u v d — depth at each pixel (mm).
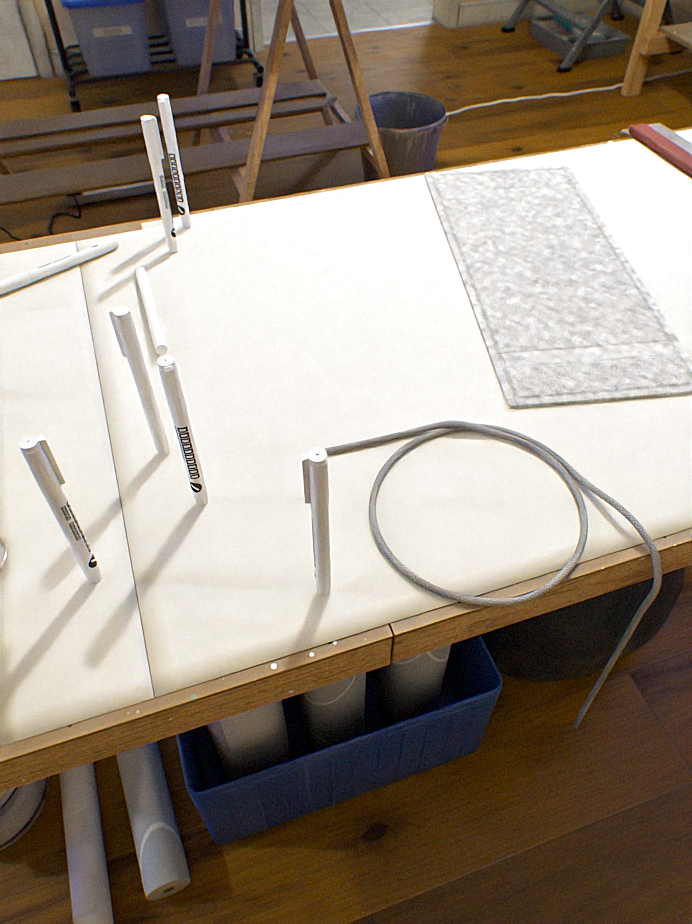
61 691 432
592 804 1084
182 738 933
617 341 645
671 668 1229
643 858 1035
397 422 582
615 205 811
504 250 743
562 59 3062
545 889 1009
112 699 428
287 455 558
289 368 626
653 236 768
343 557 495
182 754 897
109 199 2273
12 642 453
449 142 2542
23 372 622
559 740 1147
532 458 556
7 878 1017
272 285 707
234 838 1030
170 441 568
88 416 586
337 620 463
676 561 525
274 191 2309
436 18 3377
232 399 599
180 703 427
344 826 1062
